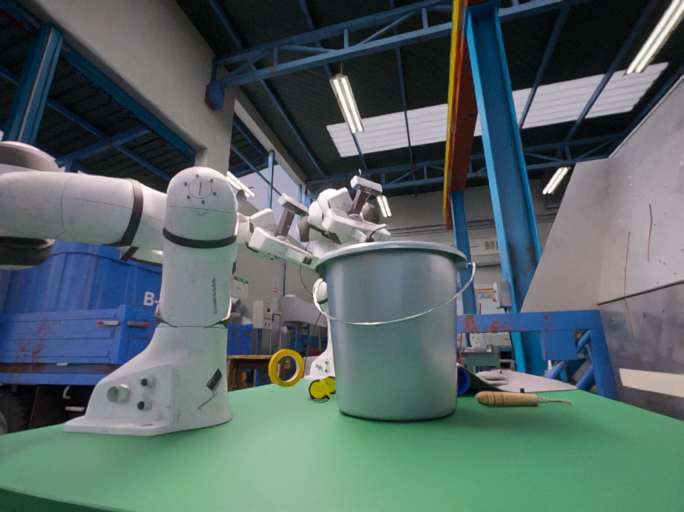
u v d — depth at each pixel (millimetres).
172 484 265
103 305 2446
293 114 6336
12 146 541
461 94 3492
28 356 2130
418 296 520
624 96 5988
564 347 1354
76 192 492
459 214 5640
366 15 4461
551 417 507
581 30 4702
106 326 2031
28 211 475
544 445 362
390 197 9809
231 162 7338
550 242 1473
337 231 879
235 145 6846
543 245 8349
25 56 4466
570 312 1381
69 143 6001
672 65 5293
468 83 3347
